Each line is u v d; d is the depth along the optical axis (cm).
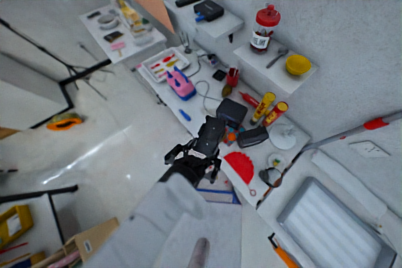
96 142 148.9
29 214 99.1
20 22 125.4
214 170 26.3
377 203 60.7
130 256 12.4
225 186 130.9
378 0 27.2
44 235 94.8
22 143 147.8
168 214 16.6
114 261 11.8
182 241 66.3
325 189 60.7
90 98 174.0
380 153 47.1
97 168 137.2
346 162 63.6
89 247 88.1
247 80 82.7
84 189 128.9
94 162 139.7
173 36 132.4
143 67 91.7
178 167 22.4
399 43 28.7
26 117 138.1
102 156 142.4
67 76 177.2
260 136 55.2
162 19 108.8
